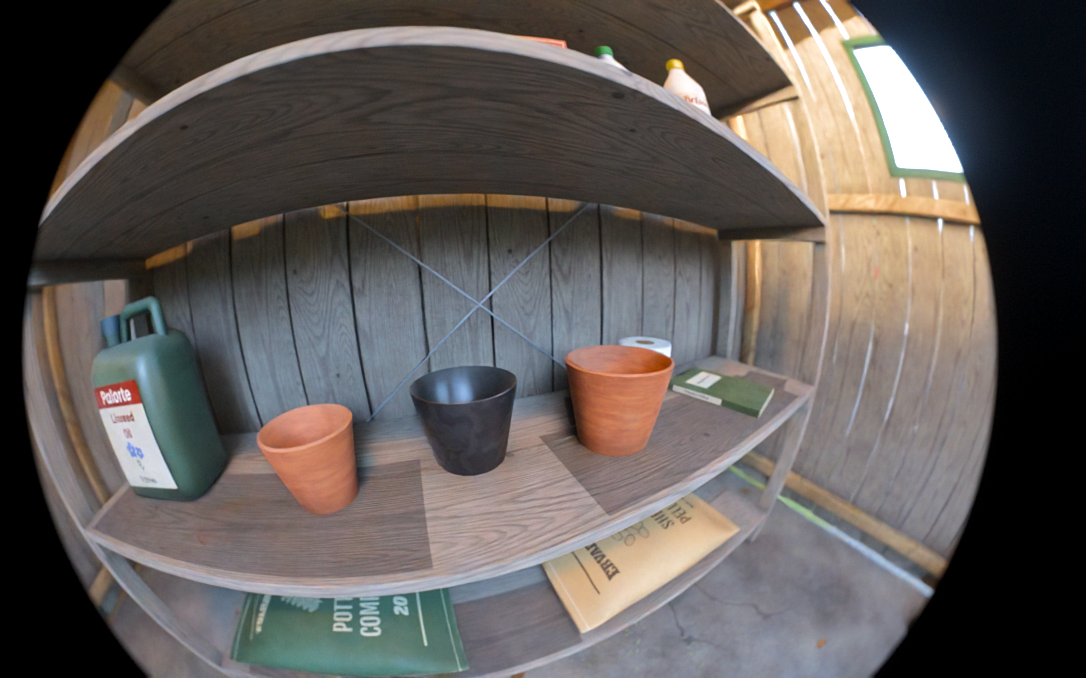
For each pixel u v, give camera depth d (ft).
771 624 0.938
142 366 0.475
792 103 0.940
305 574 0.529
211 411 1.237
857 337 1.404
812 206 0.950
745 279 2.578
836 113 0.851
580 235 1.820
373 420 1.682
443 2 0.770
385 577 0.585
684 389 1.645
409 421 1.539
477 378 1.328
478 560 0.671
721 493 2.227
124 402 0.414
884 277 1.013
